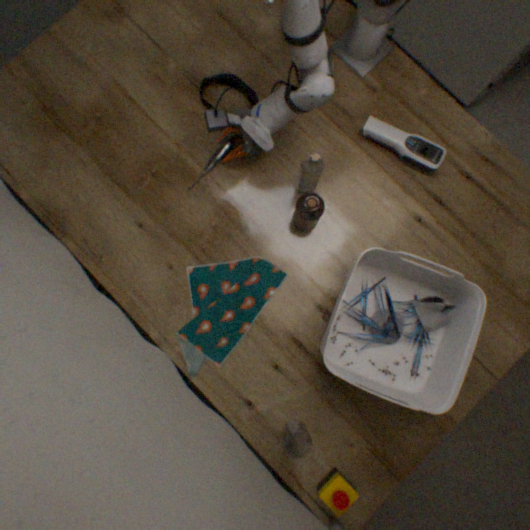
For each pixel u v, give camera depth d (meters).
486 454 1.826
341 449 0.998
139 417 0.649
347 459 0.995
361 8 0.950
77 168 1.084
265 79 1.114
